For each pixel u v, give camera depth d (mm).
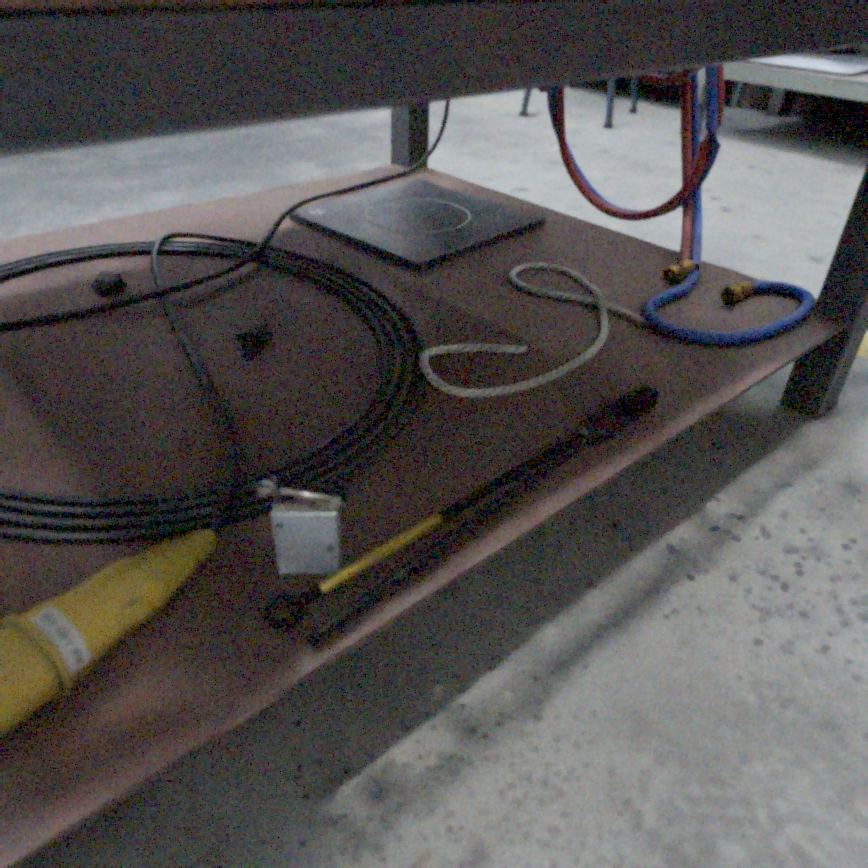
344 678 535
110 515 484
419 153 1250
